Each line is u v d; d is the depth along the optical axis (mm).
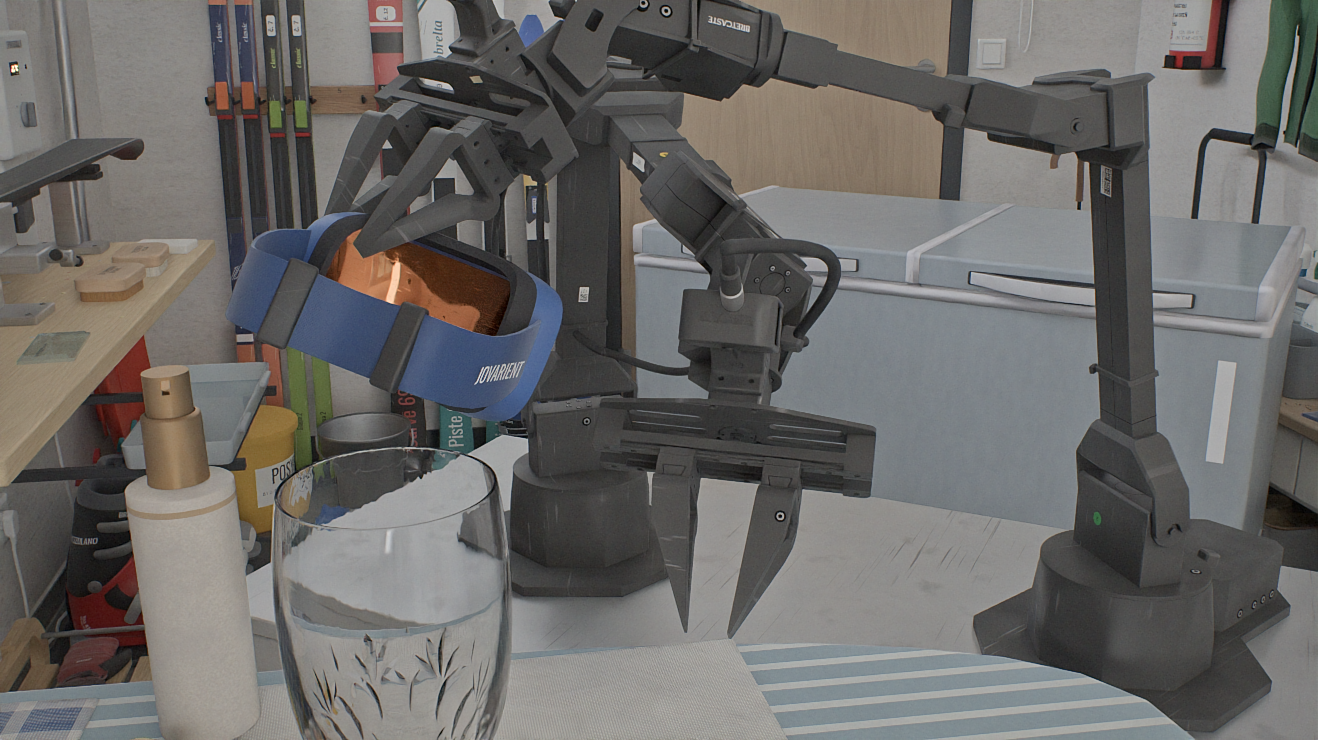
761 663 782
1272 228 2304
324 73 3279
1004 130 792
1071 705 735
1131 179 846
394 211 658
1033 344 2014
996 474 2099
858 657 789
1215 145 3274
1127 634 906
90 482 2428
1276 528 2608
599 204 1060
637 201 3492
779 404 2273
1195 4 3150
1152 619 902
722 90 797
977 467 2113
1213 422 1905
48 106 2797
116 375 3077
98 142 2214
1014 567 1135
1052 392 2018
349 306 580
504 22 695
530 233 3333
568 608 1058
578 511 1099
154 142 3258
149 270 1871
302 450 3379
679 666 777
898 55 3498
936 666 778
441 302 708
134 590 2461
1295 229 2280
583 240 1067
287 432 3041
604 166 1049
